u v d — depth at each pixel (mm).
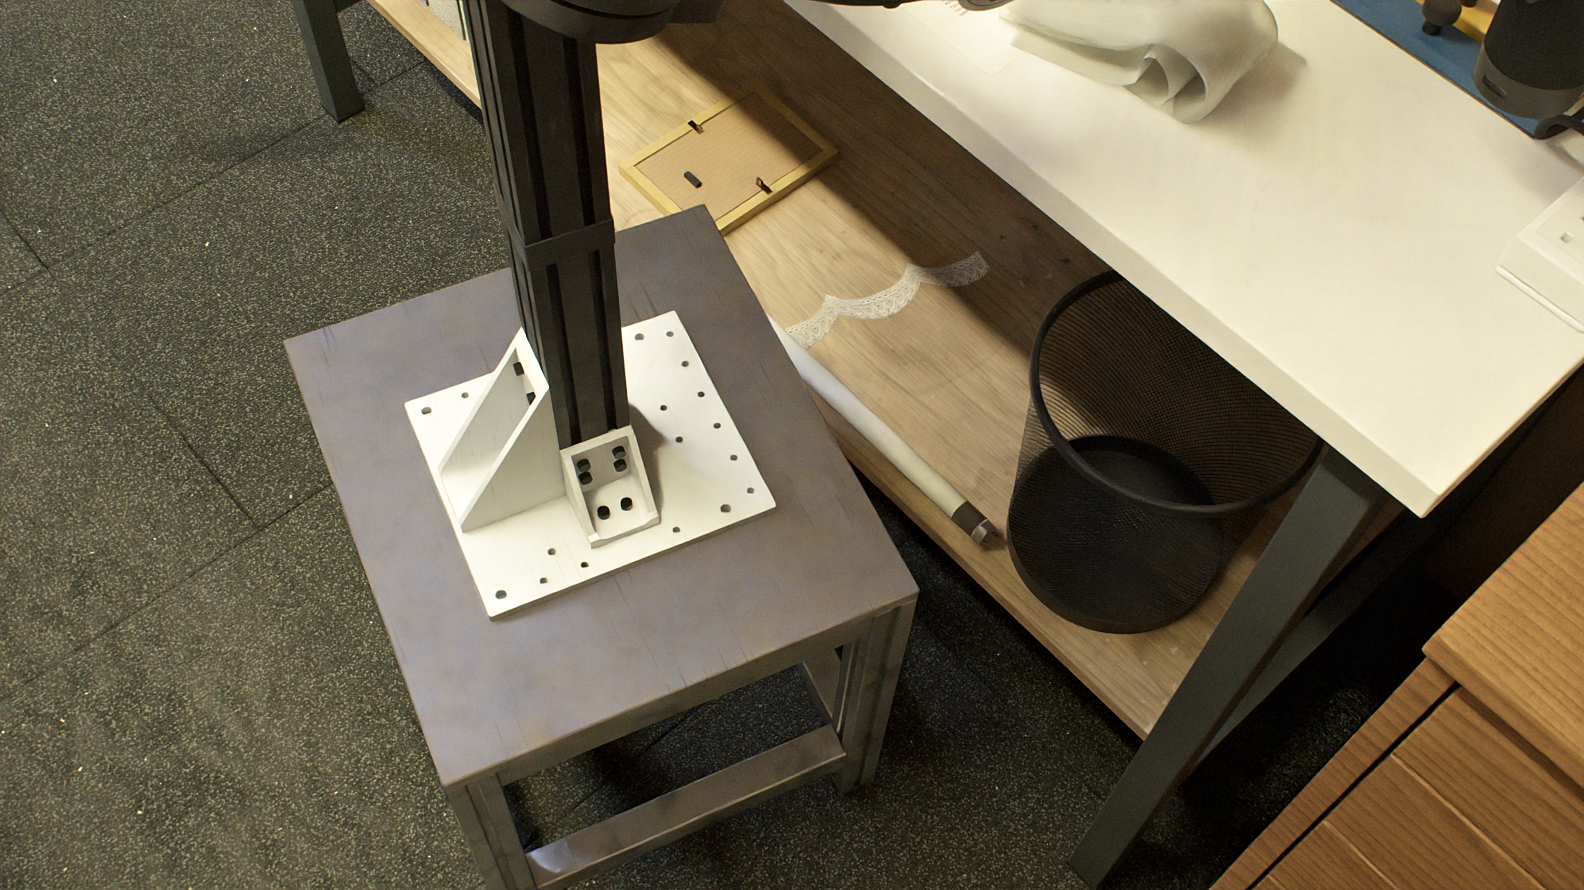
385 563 1262
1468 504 1630
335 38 2030
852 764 1573
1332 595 1590
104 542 1786
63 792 1631
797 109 1891
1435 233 932
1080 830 1654
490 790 1213
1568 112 990
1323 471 947
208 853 1603
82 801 1627
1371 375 875
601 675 1219
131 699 1688
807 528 1295
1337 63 1005
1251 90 989
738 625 1246
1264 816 1671
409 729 1683
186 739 1667
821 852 1630
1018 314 1740
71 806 1623
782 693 1723
